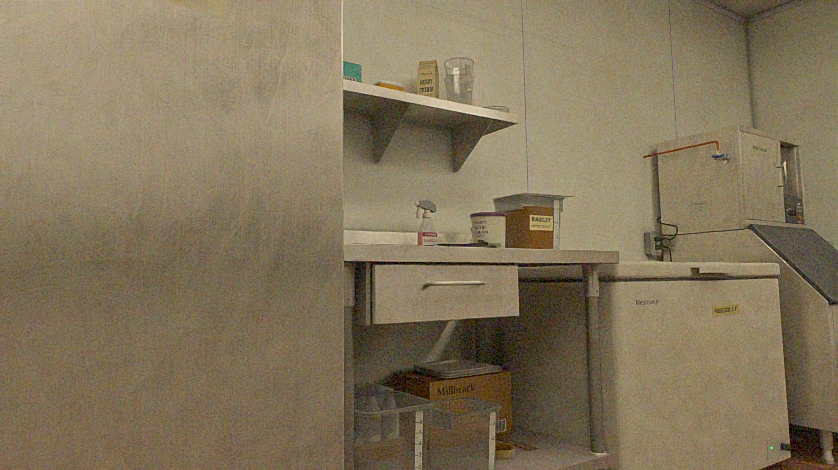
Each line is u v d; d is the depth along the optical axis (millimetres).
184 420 964
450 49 2413
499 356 2419
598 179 2879
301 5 1151
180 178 994
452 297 1436
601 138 2919
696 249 2892
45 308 869
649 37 3233
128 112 957
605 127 2945
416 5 2333
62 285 884
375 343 2095
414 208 2242
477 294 1482
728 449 2117
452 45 2421
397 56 2259
